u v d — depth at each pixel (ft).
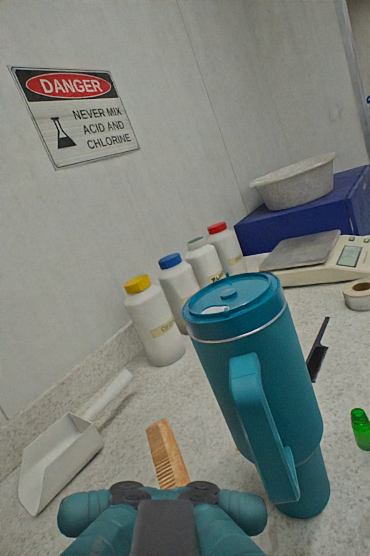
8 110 2.278
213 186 4.231
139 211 3.141
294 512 1.108
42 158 2.431
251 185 4.374
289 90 6.179
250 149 5.253
